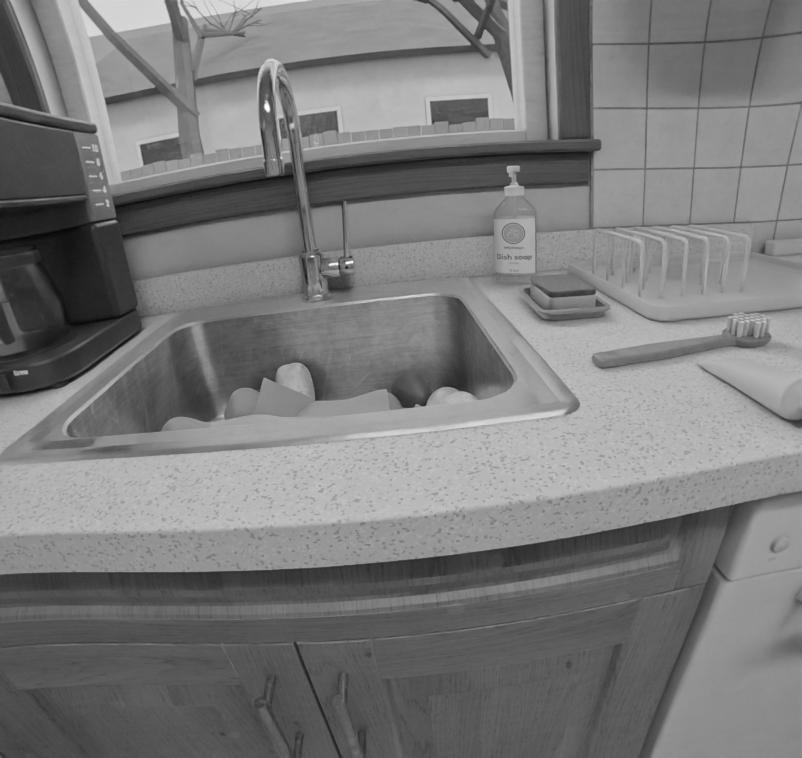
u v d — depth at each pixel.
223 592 0.351
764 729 0.484
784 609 0.388
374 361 0.763
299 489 0.300
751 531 0.335
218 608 0.367
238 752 0.470
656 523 0.351
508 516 0.271
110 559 0.276
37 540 0.268
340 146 0.783
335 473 0.313
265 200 0.760
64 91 0.710
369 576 0.350
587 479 0.277
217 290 0.810
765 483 0.276
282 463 0.330
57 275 0.611
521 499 0.269
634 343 0.471
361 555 0.278
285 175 0.749
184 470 0.330
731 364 0.361
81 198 0.557
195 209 0.758
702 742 0.490
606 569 0.367
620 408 0.352
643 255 0.574
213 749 0.466
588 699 0.461
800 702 0.461
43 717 0.429
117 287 0.642
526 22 0.707
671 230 0.651
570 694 0.444
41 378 0.498
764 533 0.336
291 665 0.393
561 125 0.728
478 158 0.749
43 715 0.428
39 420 0.433
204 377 0.750
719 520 0.347
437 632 0.381
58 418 0.428
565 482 0.278
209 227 0.783
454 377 0.751
